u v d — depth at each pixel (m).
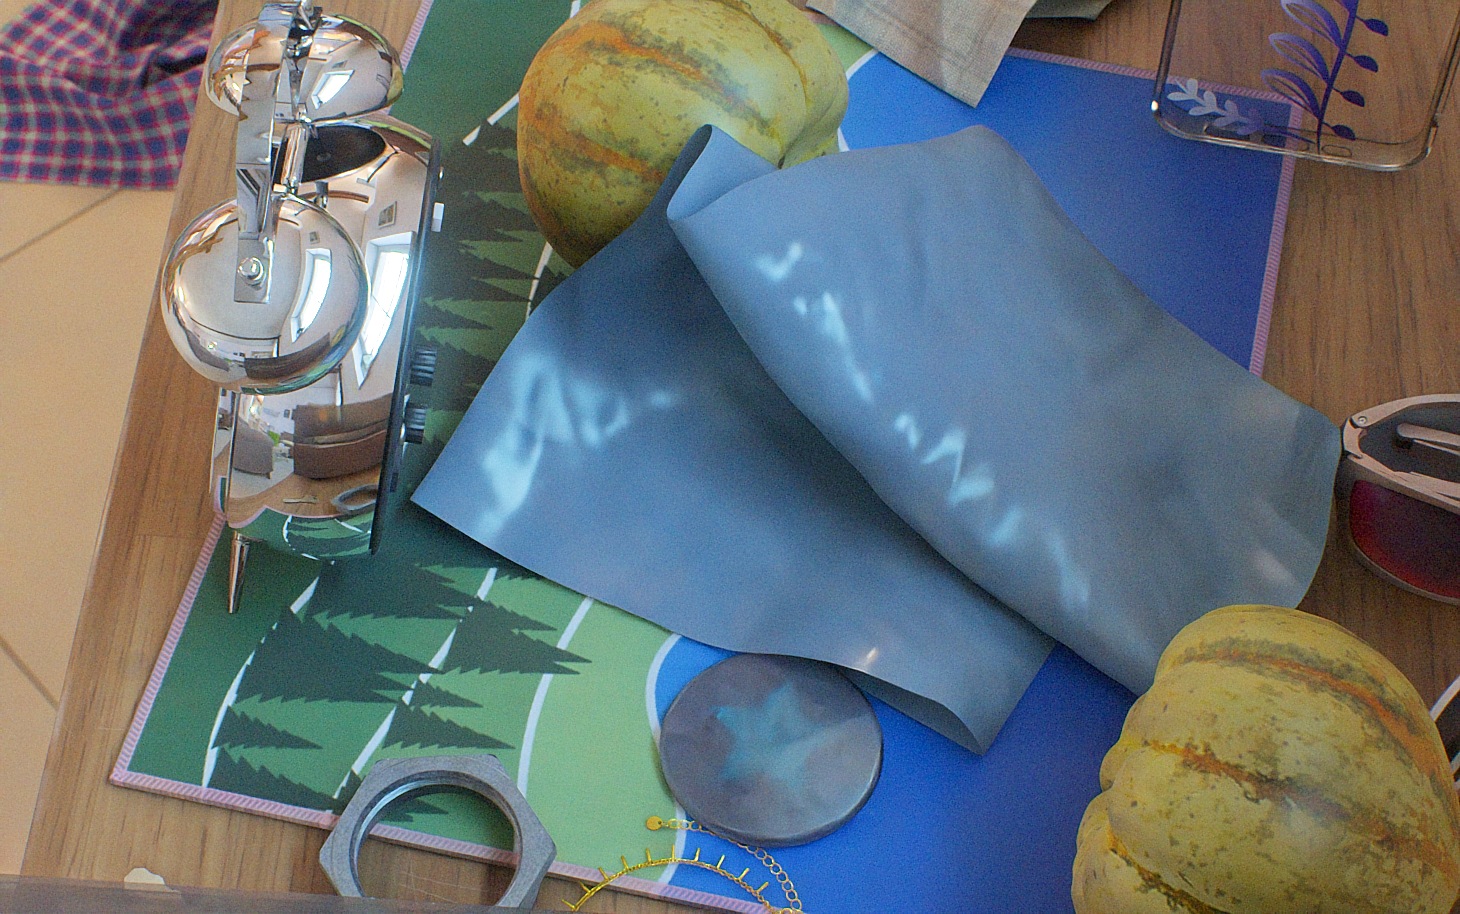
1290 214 0.857
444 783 0.732
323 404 0.696
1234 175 0.862
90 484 1.614
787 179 0.753
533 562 0.778
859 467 0.759
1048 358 0.784
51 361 1.663
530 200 0.798
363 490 0.711
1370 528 0.769
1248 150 0.867
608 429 0.799
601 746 0.750
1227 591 0.774
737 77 0.764
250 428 0.702
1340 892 0.646
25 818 1.494
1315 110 0.847
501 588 0.777
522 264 0.841
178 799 0.744
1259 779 0.648
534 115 0.788
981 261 0.783
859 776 0.738
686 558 0.780
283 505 0.714
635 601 0.772
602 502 0.789
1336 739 0.648
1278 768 0.647
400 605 0.774
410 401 0.813
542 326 0.791
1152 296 0.835
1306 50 0.829
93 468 1.620
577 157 0.773
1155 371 0.803
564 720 0.754
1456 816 0.672
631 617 0.772
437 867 0.733
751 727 0.744
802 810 0.732
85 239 1.714
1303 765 0.646
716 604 0.772
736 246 0.735
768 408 0.806
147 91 1.727
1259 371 0.820
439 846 0.733
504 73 0.884
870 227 0.761
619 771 0.746
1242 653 0.664
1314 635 0.666
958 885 0.727
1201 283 0.838
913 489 0.753
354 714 0.755
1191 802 0.649
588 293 0.783
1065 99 0.879
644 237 0.765
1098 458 0.776
